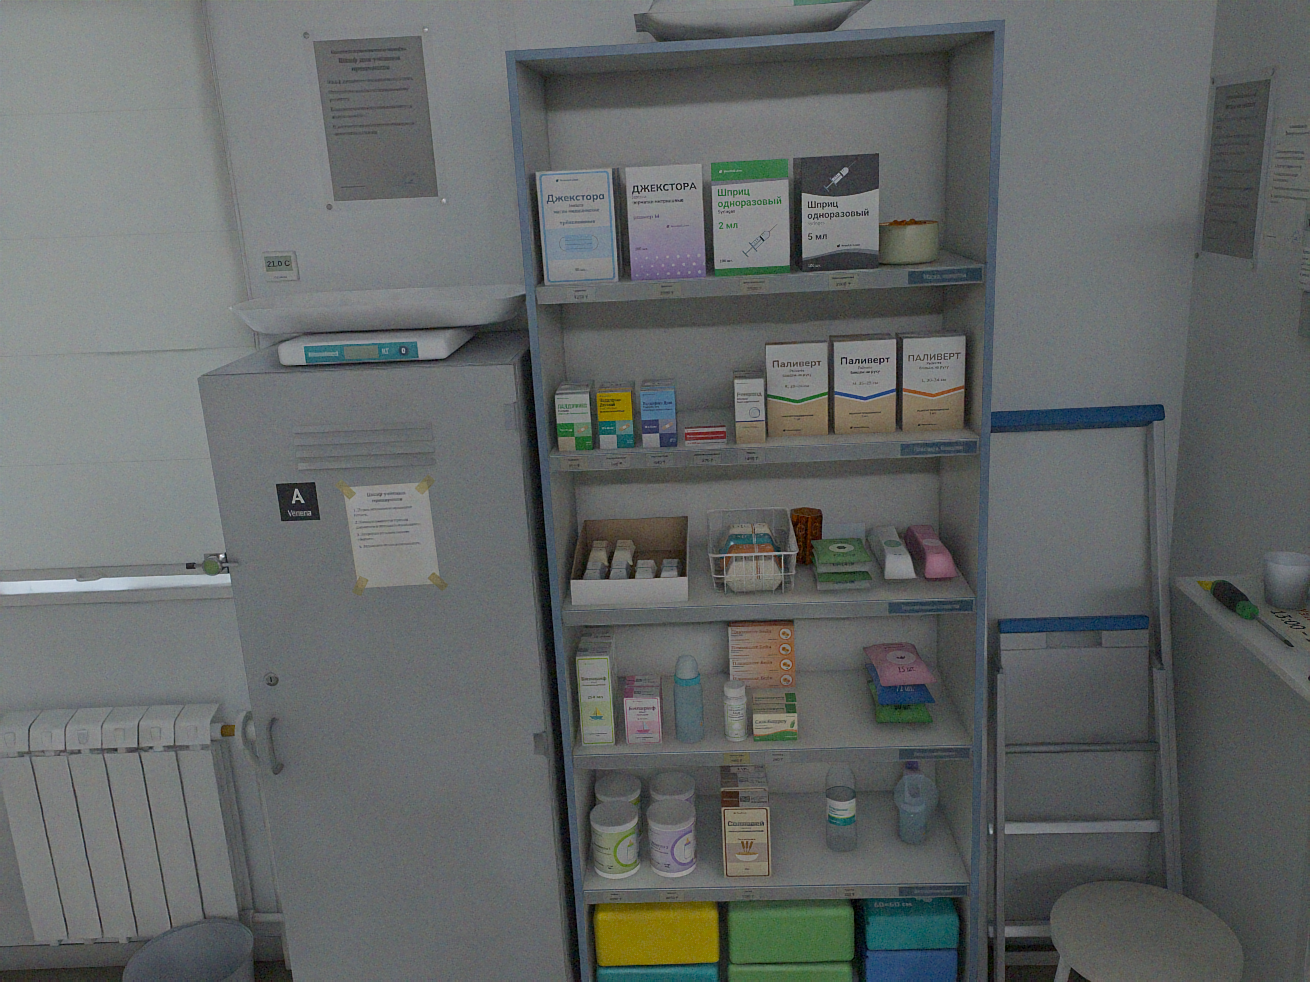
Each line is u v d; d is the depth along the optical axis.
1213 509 2.230
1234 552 2.149
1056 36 2.175
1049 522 2.437
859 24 2.181
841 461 2.401
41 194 2.312
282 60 2.237
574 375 2.371
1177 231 2.264
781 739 2.237
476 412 1.980
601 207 1.970
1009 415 2.325
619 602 2.164
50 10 2.217
